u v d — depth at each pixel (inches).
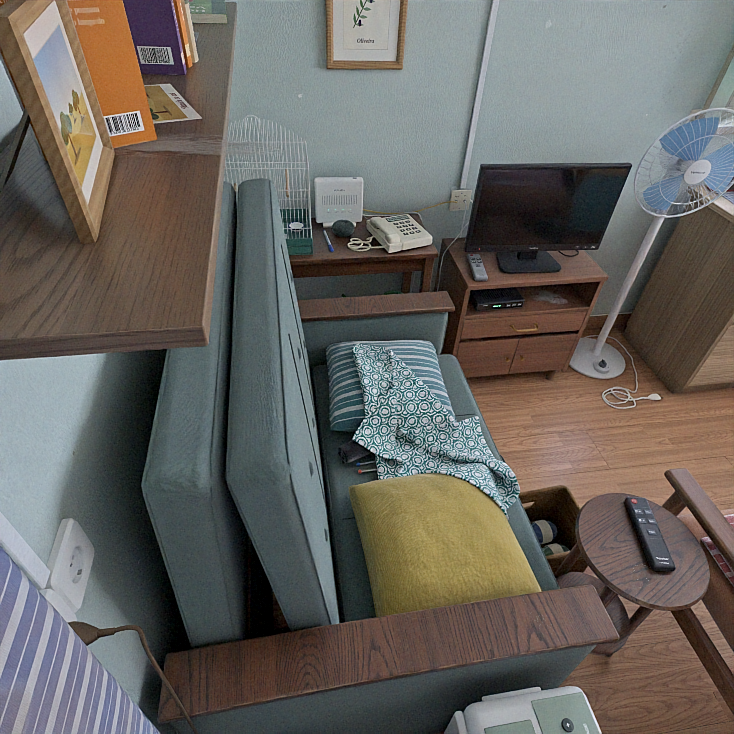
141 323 12.69
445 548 41.61
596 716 52.33
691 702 53.75
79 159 15.96
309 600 32.50
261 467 23.41
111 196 17.73
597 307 97.09
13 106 22.40
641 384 88.91
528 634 34.87
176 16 28.84
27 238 15.41
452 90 66.34
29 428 21.11
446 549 41.56
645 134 75.07
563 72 67.27
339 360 59.28
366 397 53.63
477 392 85.72
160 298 13.50
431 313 63.31
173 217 16.84
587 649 36.55
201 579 28.26
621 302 84.13
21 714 12.96
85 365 27.18
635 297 96.98
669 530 43.64
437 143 70.62
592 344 94.65
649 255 90.59
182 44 29.73
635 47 66.82
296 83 62.78
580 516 44.20
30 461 20.99
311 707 34.96
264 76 61.72
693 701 53.83
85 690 16.61
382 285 85.21
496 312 75.03
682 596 39.54
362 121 67.00
